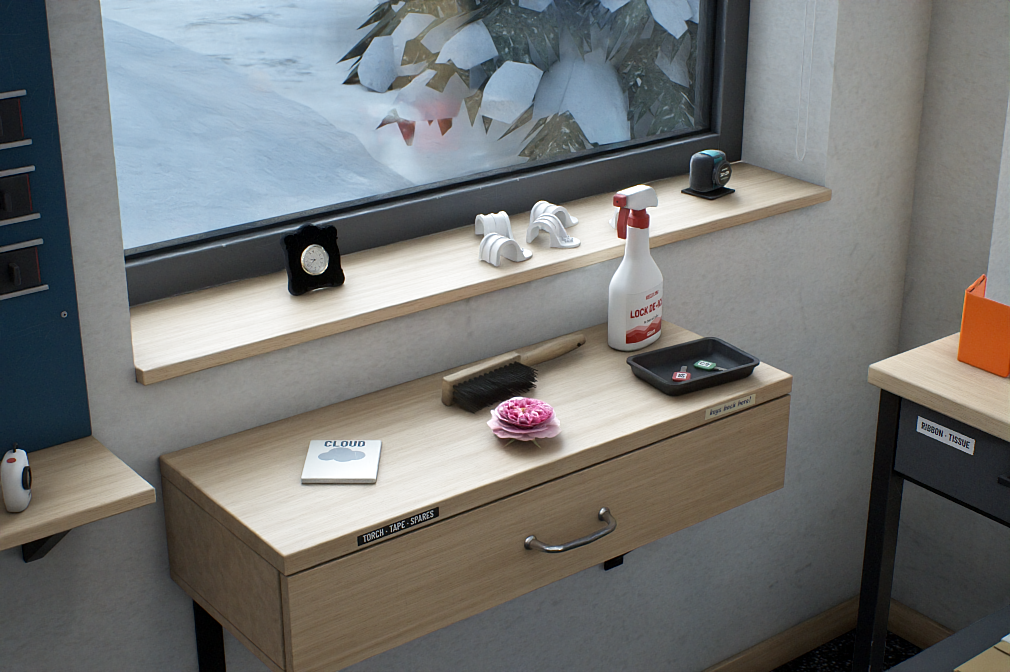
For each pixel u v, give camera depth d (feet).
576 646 8.921
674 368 7.661
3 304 6.130
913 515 10.172
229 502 6.429
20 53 5.865
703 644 9.649
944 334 9.622
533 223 8.026
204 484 6.574
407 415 7.198
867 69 8.941
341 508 6.384
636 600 9.123
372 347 7.368
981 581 9.842
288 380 7.130
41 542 6.308
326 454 6.773
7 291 6.105
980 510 7.353
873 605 7.991
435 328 7.567
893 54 9.042
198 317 7.142
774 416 7.624
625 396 7.391
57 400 6.402
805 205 8.868
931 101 9.289
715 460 7.450
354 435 7.006
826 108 8.872
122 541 6.847
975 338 7.498
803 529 9.922
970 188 9.212
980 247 9.254
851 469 10.043
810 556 10.060
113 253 6.399
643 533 7.291
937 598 10.172
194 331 6.987
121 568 6.887
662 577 9.204
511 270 7.716
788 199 8.787
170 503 6.839
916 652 10.294
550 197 8.646
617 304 7.795
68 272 6.259
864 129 9.087
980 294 7.681
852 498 10.150
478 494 6.564
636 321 7.815
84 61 6.071
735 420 7.451
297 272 7.361
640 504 7.215
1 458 6.326
